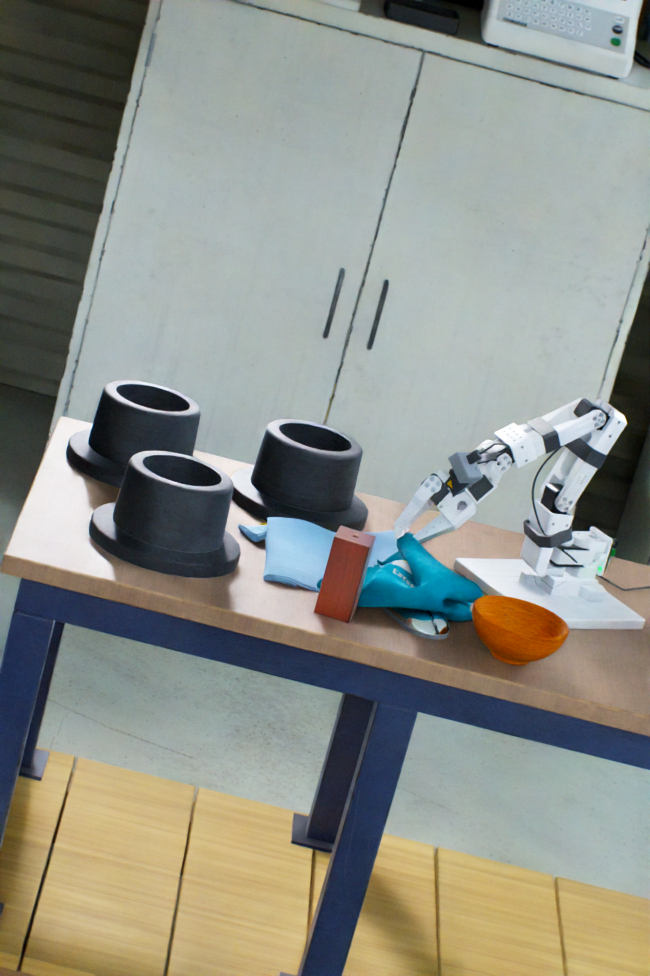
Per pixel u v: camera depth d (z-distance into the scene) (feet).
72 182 18.562
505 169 15.925
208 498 10.781
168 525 10.772
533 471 16.483
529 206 15.985
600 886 13.808
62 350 18.931
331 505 11.702
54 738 13.801
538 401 16.347
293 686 15.224
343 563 10.680
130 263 16.211
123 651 15.074
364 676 10.690
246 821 12.651
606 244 16.032
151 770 13.740
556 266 16.087
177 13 15.740
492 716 10.725
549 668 10.847
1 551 16.006
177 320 16.304
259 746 14.349
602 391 16.308
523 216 16.005
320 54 15.772
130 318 16.315
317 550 11.279
